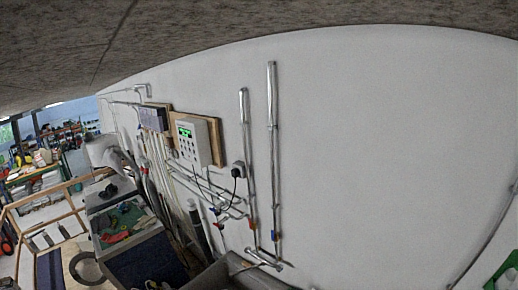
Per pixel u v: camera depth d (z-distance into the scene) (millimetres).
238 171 875
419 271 510
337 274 758
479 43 288
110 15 243
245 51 737
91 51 425
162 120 1204
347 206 647
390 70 462
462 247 399
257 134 813
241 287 1139
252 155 865
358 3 319
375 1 295
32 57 222
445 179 427
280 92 693
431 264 477
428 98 418
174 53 856
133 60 818
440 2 222
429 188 461
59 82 777
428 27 364
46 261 1042
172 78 1152
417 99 438
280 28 563
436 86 397
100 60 598
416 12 303
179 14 345
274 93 709
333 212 689
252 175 903
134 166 2052
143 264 1184
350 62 523
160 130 1201
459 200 403
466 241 389
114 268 951
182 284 1528
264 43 676
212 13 376
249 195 909
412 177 490
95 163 2042
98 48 423
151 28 396
